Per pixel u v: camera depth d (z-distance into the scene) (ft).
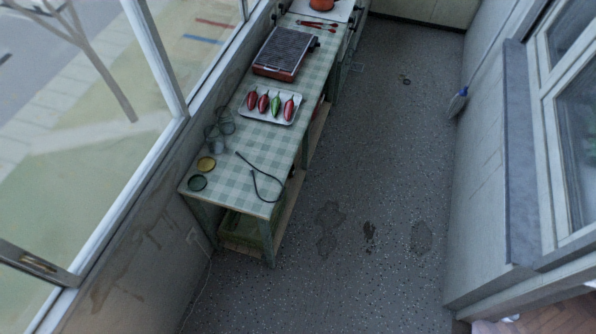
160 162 4.581
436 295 6.934
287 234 7.622
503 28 7.744
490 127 6.868
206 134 5.576
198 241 6.452
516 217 4.812
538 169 5.167
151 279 5.086
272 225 6.589
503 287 5.168
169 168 4.745
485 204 6.075
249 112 5.857
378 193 8.223
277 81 6.297
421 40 11.477
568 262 3.947
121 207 4.087
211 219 6.798
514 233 4.681
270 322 6.622
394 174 8.526
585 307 6.832
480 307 5.800
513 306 5.228
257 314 6.699
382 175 8.506
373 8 11.734
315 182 8.373
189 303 6.797
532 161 5.325
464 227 6.788
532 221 4.765
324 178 8.439
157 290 5.366
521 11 6.899
